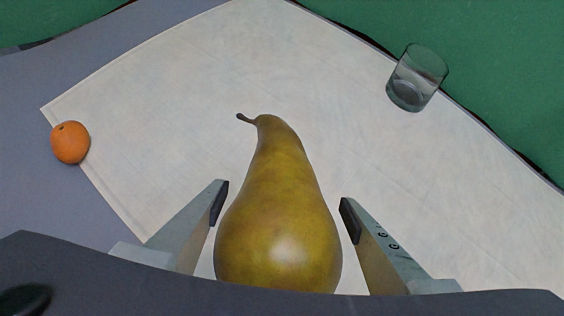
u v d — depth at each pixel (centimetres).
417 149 45.6
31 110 35.1
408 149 45.2
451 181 43.5
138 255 5.7
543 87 42.2
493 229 39.9
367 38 75.9
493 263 36.4
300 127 43.0
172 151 36.7
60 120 35.2
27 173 30.0
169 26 51.5
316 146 41.7
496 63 45.8
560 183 49.9
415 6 50.3
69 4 43.7
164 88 42.3
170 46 47.9
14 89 36.5
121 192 32.1
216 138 39.2
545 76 41.2
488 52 45.7
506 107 49.9
